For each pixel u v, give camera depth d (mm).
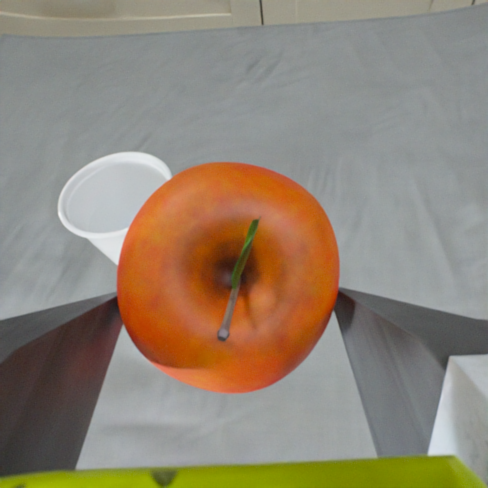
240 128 406
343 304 102
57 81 493
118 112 442
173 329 81
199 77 466
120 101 454
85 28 694
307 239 85
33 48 543
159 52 509
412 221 318
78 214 244
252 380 86
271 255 85
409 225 317
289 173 363
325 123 397
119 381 266
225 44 504
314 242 86
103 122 434
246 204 83
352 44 476
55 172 395
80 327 79
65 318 76
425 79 423
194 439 241
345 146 376
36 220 359
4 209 372
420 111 394
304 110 412
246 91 441
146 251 83
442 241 305
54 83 491
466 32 465
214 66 477
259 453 233
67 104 462
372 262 300
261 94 436
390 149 368
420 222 317
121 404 258
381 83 426
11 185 390
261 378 87
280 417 244
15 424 56
